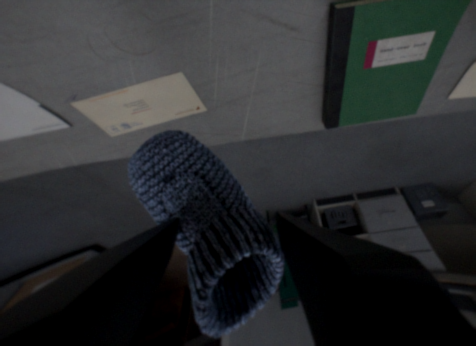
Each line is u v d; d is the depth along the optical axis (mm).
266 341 2466
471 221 3124
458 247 2896
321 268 94
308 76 491
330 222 2639
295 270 118
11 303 2594
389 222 2543
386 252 84
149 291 108
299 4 386
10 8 347
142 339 4180
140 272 98
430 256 2343
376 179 2659
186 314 4608
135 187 145
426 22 411
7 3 344
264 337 2480
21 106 449
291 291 2338
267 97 516
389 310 73
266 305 2607
